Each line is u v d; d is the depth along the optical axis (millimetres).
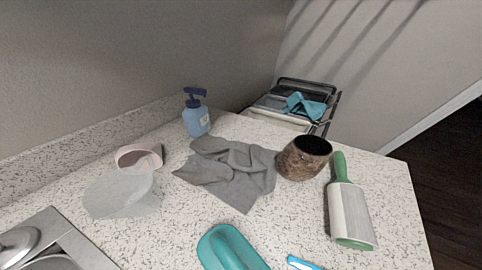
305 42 862
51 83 244
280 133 445
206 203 275
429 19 618
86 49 258
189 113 347
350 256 221
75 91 272
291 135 440
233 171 324
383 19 673
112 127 339
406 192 307
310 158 243
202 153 345
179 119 485
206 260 186
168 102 431
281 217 260
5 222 240
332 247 229
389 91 851
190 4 364
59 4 214
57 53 234
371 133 1073
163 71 390
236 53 605
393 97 863
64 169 303
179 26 368
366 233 204
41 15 207
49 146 267
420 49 687
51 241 221
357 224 212
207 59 494
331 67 893
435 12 600
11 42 199
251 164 324
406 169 354
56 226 236
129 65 321
